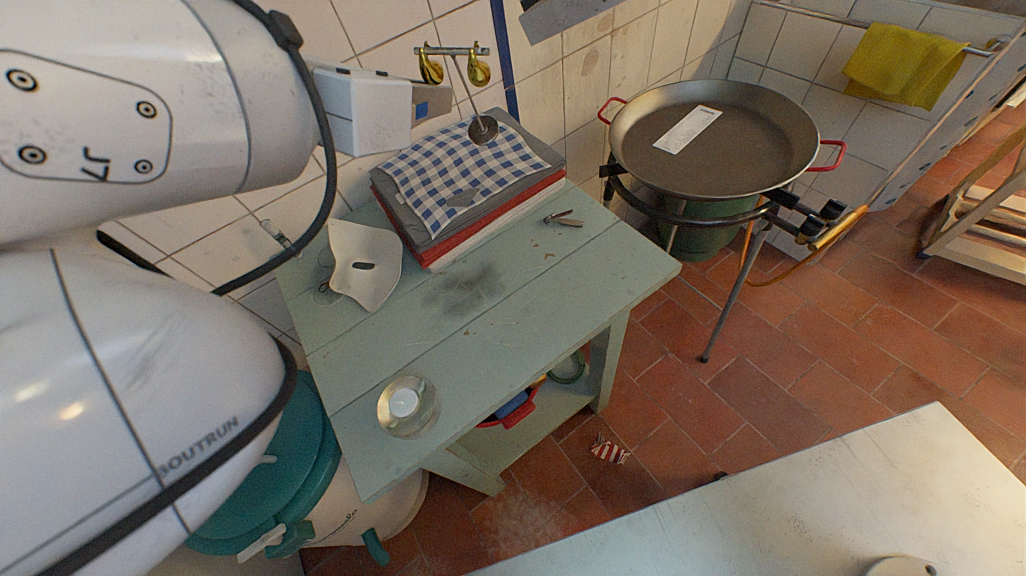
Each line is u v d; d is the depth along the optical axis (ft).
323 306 2.153
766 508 1.355
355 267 2.283
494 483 3.372
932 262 4.431
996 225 4.556
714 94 2.892
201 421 0.307
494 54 2.462
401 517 3.475
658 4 2.974
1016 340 3.835
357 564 3.687
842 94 3.273
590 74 3.038
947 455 1.356
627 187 4.509
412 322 1.991
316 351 1.989
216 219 2.152
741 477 1.419
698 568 1.295
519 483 3.849
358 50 2.011
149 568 0.312
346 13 1.880
